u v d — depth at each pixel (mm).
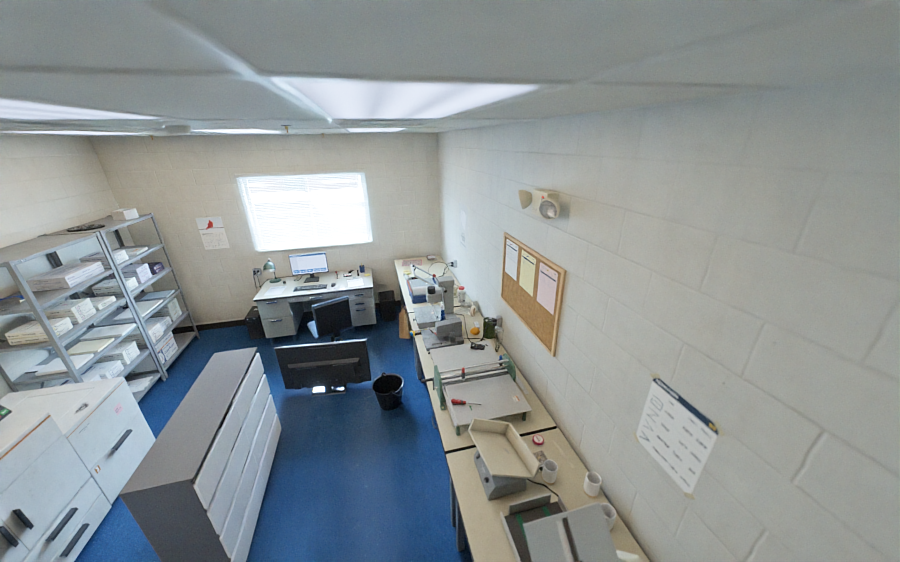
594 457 1820
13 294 2816
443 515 2471
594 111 1459
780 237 876
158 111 1138
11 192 2926
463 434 2105
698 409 1167
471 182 3417
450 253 4741
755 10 311
